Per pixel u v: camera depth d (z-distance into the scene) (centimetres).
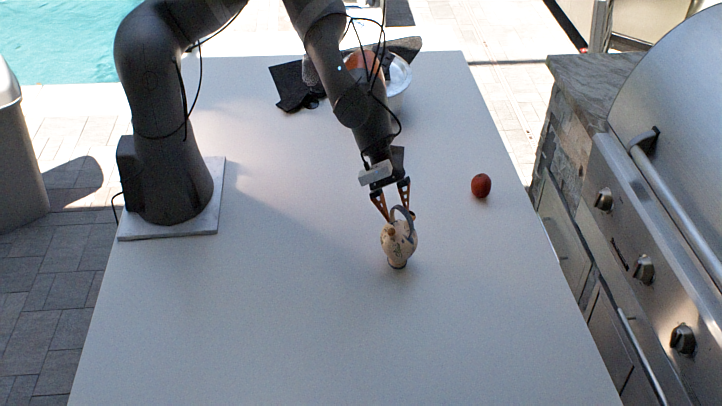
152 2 132.2
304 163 171.1
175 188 146.5
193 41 138.4
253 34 228.6
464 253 146.5
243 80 203.7
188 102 193.0
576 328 130.8
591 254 169.2
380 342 126.9
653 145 137.6
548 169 196.4
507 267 143.5
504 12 439.2
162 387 118.0
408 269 142.3
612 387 120.3
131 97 129.6
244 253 144.9
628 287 144.0
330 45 125.0
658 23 364.2
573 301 136.3
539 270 143.0
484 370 122.5
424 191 163.3
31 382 209.5
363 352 125.0
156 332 127.5
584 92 171.1
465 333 129.1
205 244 146.8
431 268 142.7
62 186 286.3
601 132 156.8
